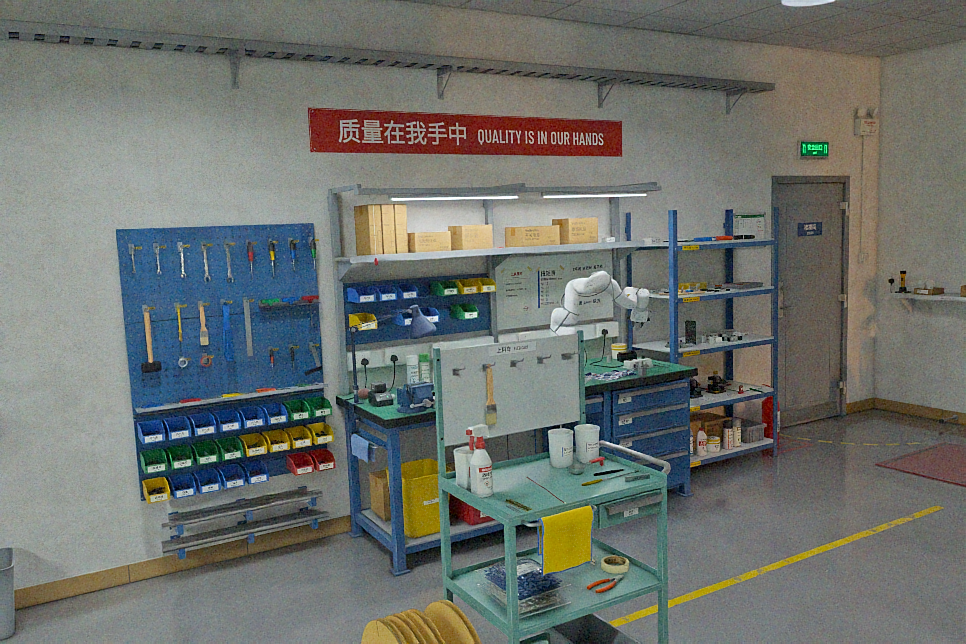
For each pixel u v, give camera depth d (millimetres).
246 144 4139
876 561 3936
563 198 5176
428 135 4650
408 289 4579
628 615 3492
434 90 4651
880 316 6905
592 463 2813
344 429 4544
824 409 6717
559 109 5102
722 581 3784
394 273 4620
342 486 4567
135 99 3858
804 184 6357
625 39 5322
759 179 6077
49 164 3699
